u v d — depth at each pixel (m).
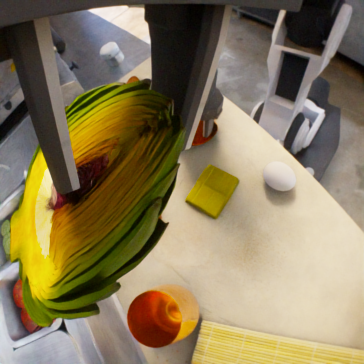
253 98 1.345
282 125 0.619
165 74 0.080
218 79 1.527
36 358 0.332
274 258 0.310
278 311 0.281
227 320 0.313
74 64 0.718
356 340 0.213
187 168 0.436
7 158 0.582
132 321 0.295
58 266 0.083
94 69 0.735
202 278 0.356
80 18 0.994
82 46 0.851
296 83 0.555
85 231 0.078
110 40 0.762
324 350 0.224
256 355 0.267
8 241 0.502
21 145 0.578
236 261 0.338
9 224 0.528
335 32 0.395
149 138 0.068
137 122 0.074
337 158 0.982
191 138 0.094
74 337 0.321
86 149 0.090
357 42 0.867
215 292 0.338
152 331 0.326
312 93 0.834
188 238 0.391
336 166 0.976
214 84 0.294
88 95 0.107
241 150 0.392
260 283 0.308
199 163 0.427
